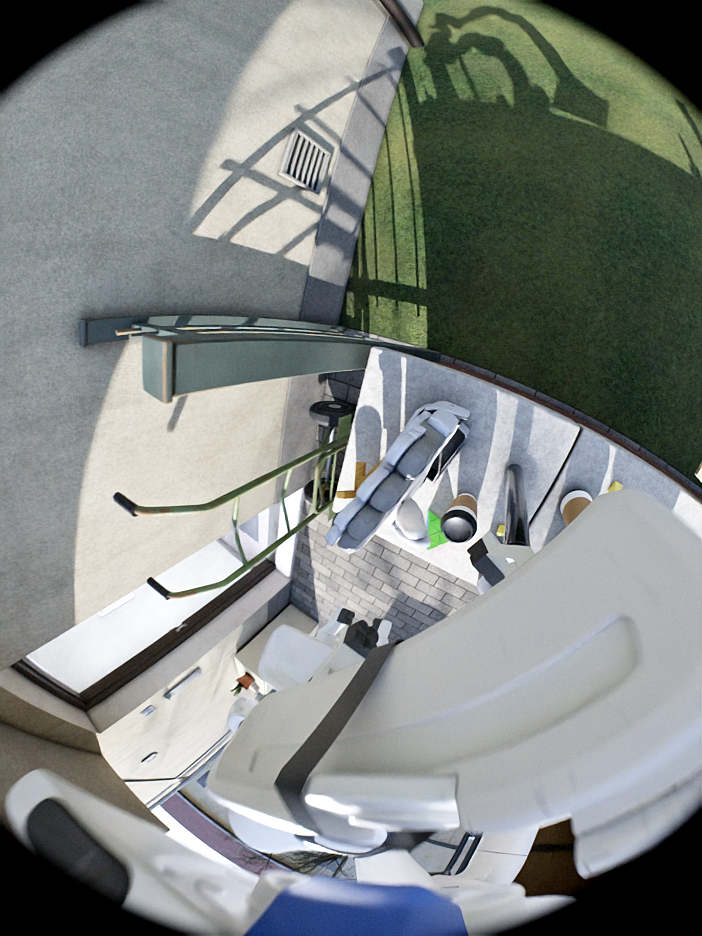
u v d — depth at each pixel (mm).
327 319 1310
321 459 1171
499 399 434
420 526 319
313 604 2386
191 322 684
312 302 1160
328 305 1263
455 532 444
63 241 297
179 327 586
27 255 236
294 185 731
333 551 1988
